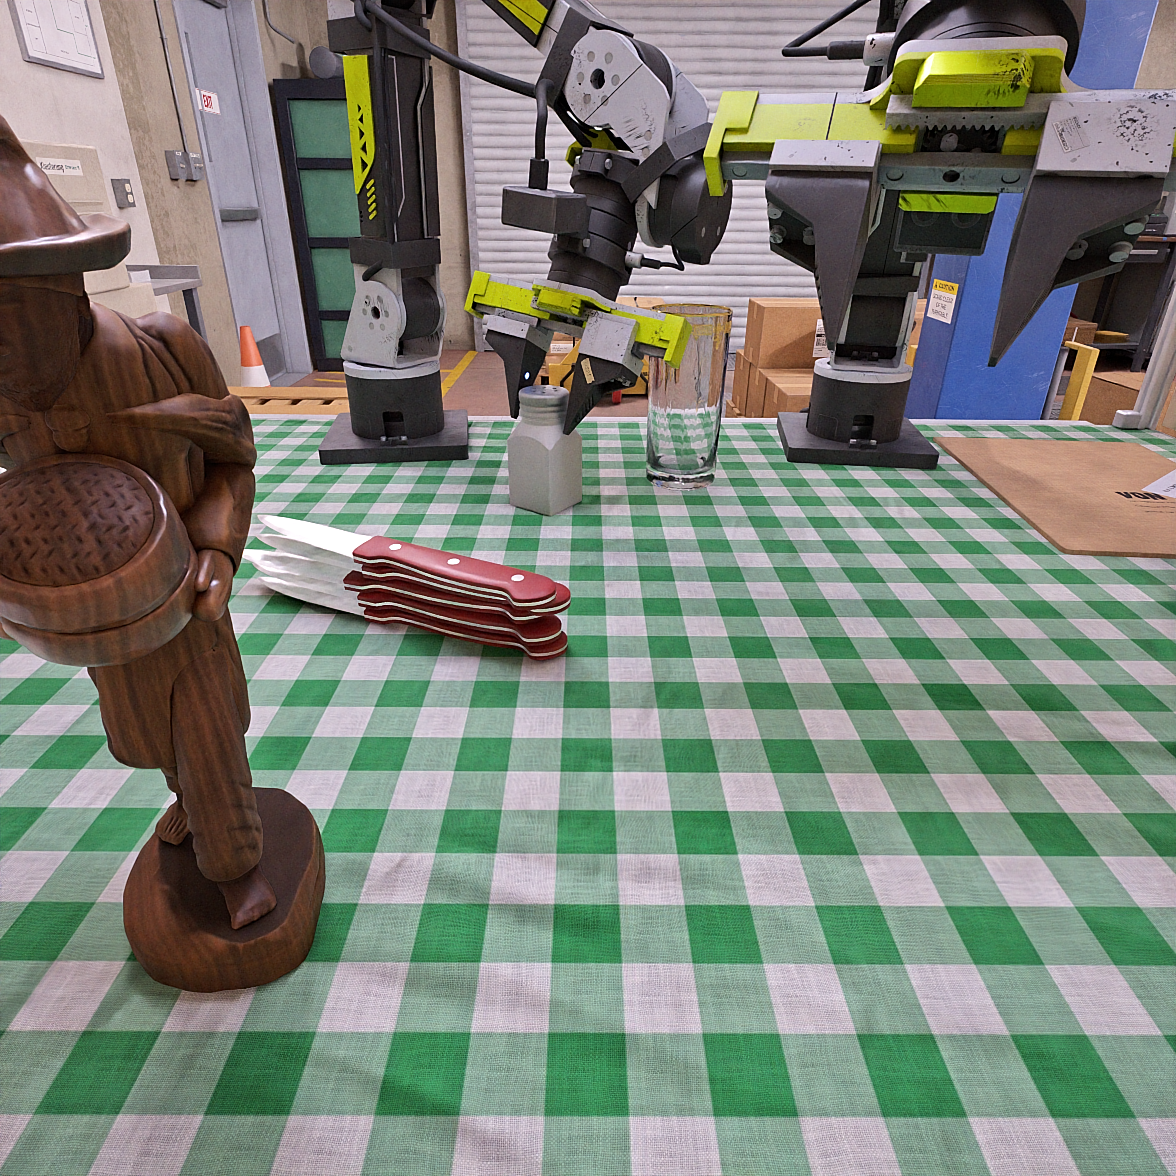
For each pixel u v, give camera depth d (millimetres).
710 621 462
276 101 4548
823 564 536
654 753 352
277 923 244
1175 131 240
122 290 2007
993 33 259
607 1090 218
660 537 577
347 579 446
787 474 712
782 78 5207
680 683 403
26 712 376
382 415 738
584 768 342
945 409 2123
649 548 559
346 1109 213
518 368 592
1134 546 559
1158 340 835
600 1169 201
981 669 417
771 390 3011
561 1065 225
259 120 4542
